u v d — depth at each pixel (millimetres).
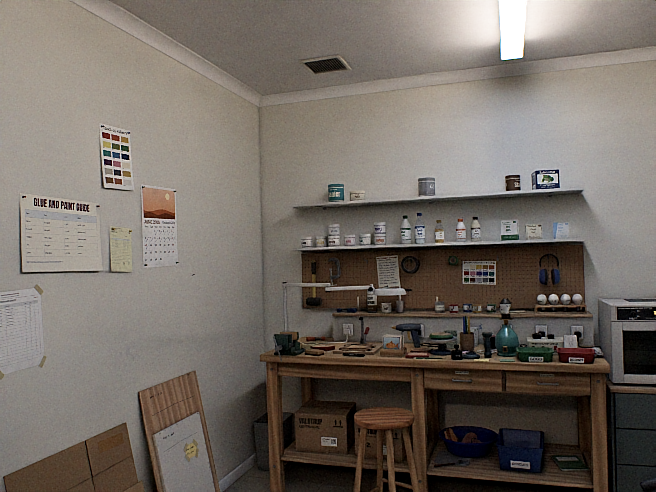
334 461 3147
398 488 3269
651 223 3191
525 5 2364
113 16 2500
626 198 3236
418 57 3260
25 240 2008
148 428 2596
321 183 3855
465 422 3518
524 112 3428
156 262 2777
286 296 3538
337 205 3700
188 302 3047
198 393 3046
